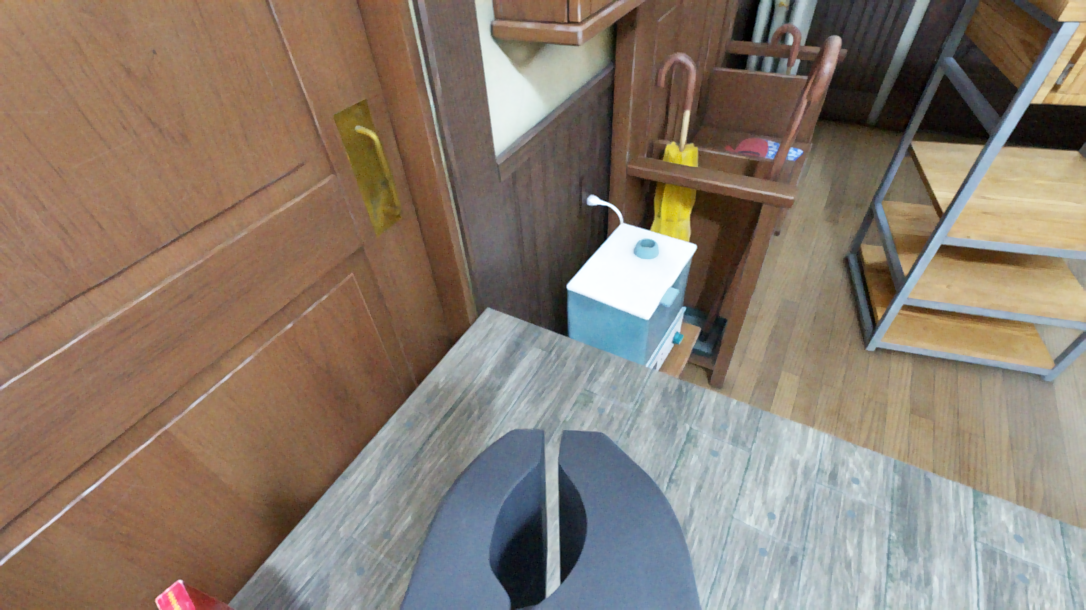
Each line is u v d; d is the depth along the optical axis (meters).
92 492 0.476
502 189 0.821
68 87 0.373
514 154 0.807
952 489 0.493
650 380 0.619
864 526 0.474
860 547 0.461
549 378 0.633
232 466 0.608
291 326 0.621
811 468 0.520
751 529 0.480
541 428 0.581
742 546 0.470
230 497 0.619
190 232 0.485
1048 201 1.284
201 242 0.497
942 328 1.522
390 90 0.624
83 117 0.386
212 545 0.618
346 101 0.588
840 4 2.391
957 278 1.410
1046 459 1.266
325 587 0.473
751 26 2.314
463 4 0.599
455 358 0.671
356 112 0.604
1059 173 1.372
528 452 0.160
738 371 1.543
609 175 1.250
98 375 0.447
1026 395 1.403
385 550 0.493
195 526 0.588
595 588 0.106
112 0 0.380
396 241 0.738
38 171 0.373
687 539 0.478
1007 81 2.273
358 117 0.608
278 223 0.559
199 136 0.462
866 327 1.598
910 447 1.318
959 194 1.174
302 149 0.564
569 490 0.145
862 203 2.136
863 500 0.492
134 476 0.506
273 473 0.670
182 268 0.488
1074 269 1.748
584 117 1.014
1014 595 0.424
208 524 0.603
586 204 1.154
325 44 0.542
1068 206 1.263
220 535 0.624
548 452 0.558
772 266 1.886
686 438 0.557
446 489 0.535
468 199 0.732
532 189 0.913
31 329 0.401
